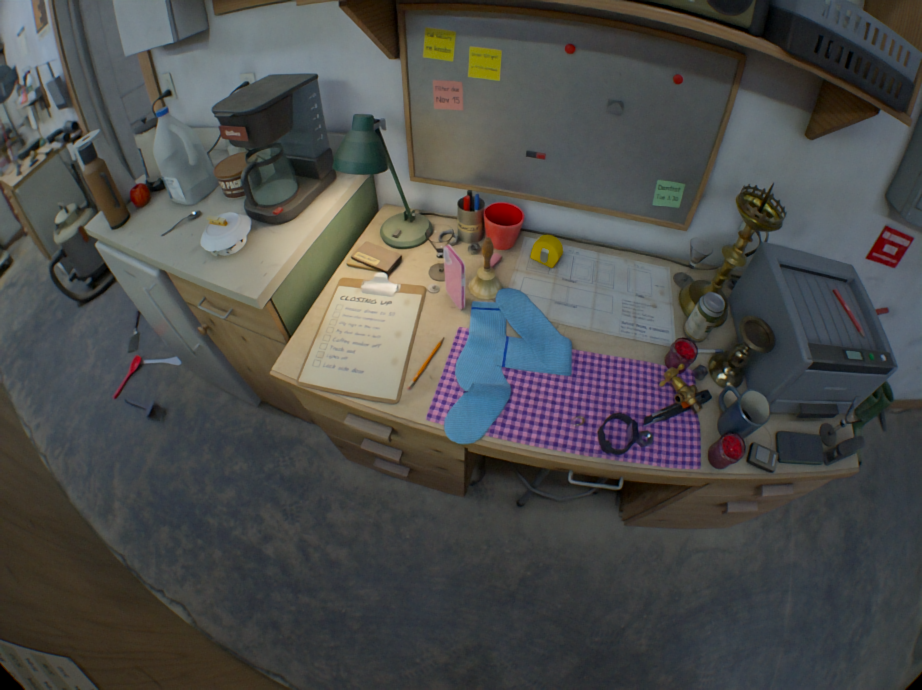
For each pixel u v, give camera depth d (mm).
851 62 345
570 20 707
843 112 508
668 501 784
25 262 1977
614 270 994
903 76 296
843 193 710
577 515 1123
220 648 602
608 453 622
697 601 787
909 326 827
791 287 688
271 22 880
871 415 966
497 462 1295
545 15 713
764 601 690
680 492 744
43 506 562
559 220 1074
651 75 733
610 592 886
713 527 920
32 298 1687
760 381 650
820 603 558
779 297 650
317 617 807
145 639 369
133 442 1166
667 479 595
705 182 843
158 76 1095
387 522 1110
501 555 1027
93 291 1756
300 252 849
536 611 862
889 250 720
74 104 1331
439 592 923
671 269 997
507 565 998
